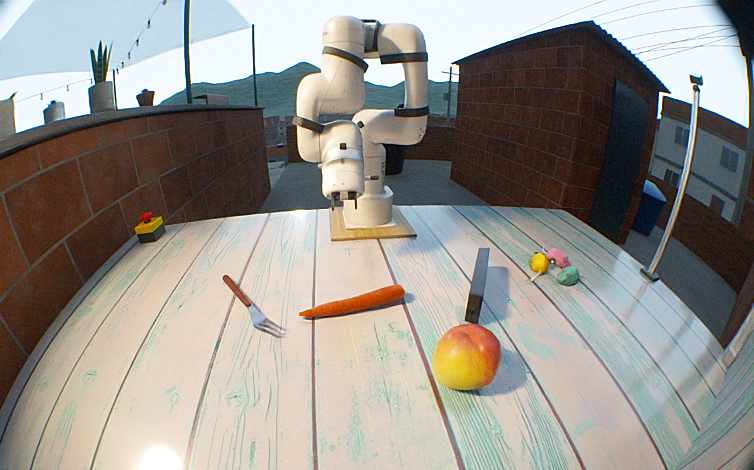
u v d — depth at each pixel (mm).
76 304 389
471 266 520
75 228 497
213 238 640
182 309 406
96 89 489
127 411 229
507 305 415
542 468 184
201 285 467
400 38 372
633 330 323
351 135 442
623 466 144
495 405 263
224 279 462
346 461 220
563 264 506
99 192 597
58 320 337
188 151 1239
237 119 2047
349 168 437
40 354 251
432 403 275
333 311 395
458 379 256
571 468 172
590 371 276
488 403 267
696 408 136
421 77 423
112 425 205
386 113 516
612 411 213
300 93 399
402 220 694
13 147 198
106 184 629
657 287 424
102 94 518
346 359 334
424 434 243
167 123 981
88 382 245
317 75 388
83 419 194
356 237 613
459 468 206
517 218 761
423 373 312
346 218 678
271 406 272
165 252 583
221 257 556
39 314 339
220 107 1565
